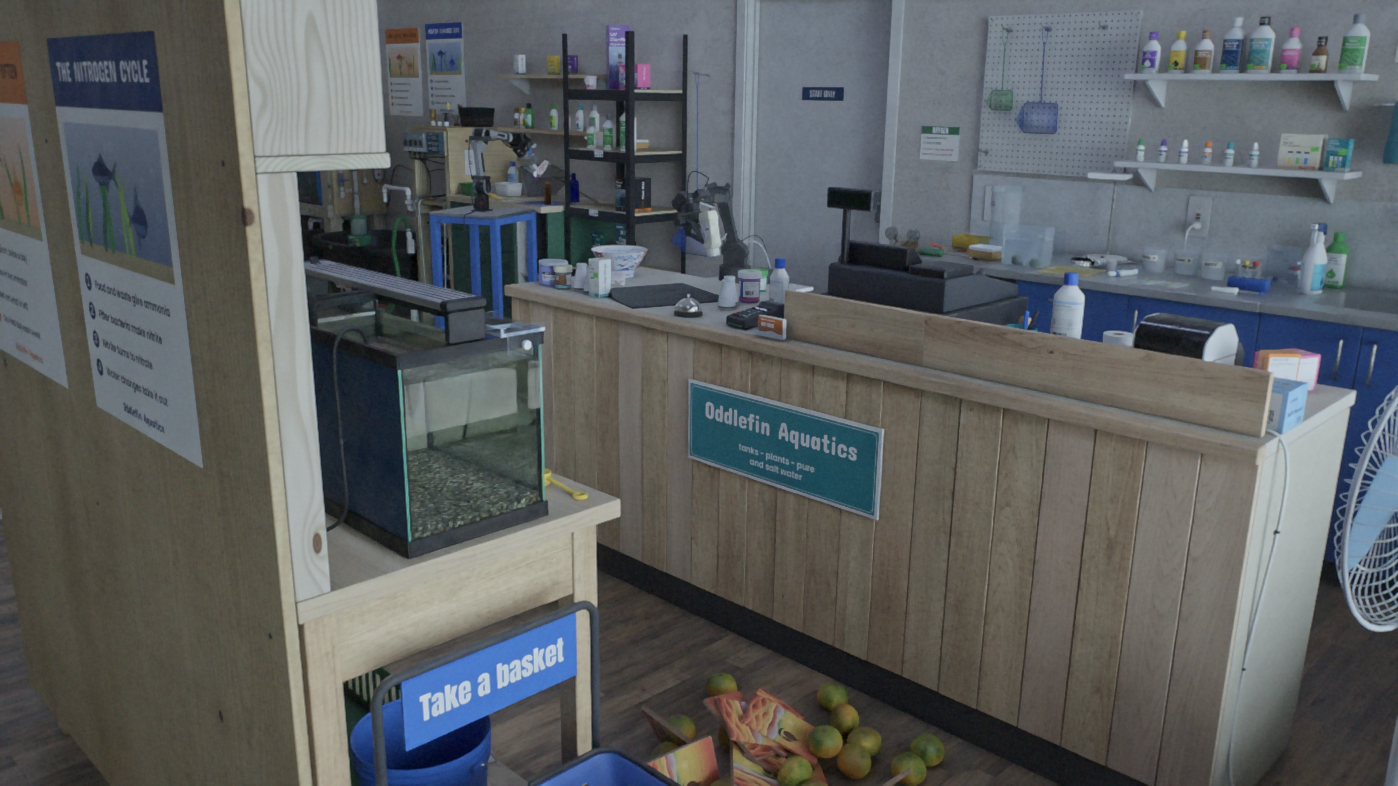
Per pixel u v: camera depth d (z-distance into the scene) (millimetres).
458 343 1630
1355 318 3381
